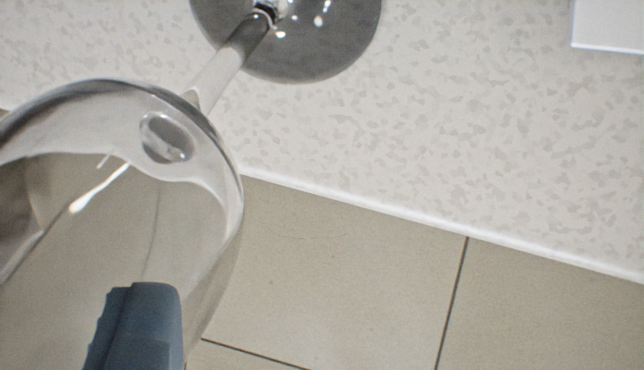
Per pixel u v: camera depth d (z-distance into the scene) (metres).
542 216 0.401
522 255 1.476
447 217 0.411
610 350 1.506
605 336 1.498
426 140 0.399
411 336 1.573
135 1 0.404
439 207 0.410
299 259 1.563
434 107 0.393
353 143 0.407
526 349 1.537
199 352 1.676
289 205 1.529
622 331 1.489
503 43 0.377
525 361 1.545
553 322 1.508
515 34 0.375
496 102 0.387
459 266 1.508
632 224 0.394
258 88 0.407
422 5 0.378
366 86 0.396
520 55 0.378
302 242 1.550
